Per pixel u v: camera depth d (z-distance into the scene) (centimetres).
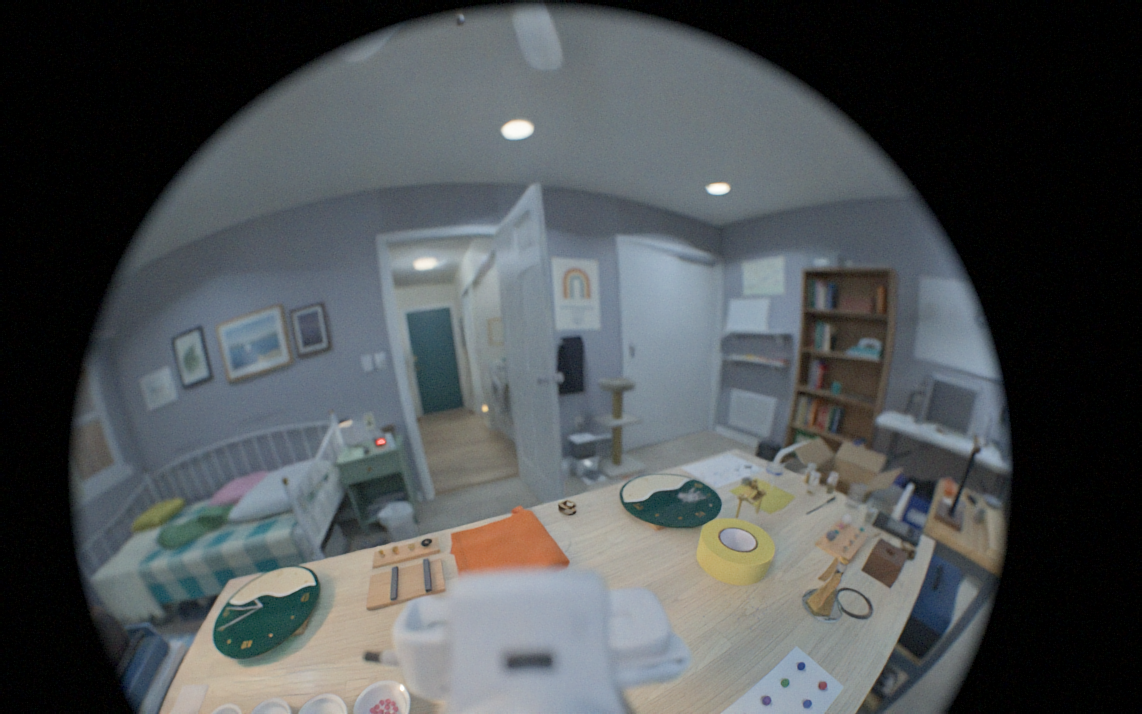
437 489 261.1
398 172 131.0
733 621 38.0
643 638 16.8
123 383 106.5
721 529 51.2
